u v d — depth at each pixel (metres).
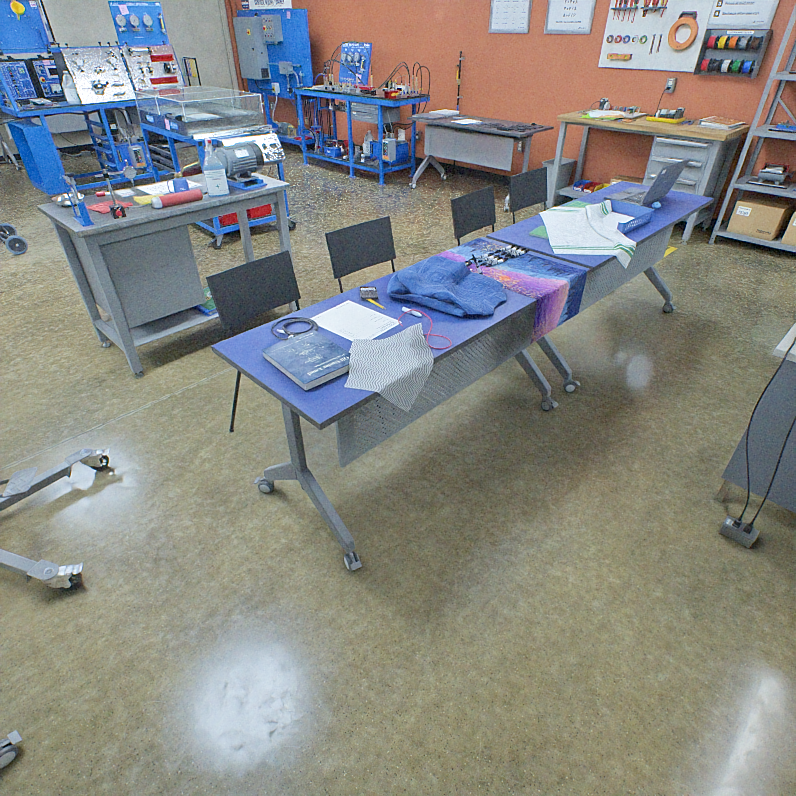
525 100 5.679
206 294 3.276
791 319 3.461
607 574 1.882
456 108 6.331
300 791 1.357
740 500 2.168
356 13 6.784
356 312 1.943
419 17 6.162
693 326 3.389
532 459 2.374
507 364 3.026
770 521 2.077
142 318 2.837
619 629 1.713
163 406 2.711
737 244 4.606
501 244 2.522
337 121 7.885
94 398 2.771
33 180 5.843
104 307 2.957
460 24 5.837
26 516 2.114
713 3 4.223
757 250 4.486
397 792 1.355
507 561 1.929
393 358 1.678
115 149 5.777
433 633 1.704
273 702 1.534
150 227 2.633
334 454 2.407
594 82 5.110
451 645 1.671
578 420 2.603
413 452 2.416
